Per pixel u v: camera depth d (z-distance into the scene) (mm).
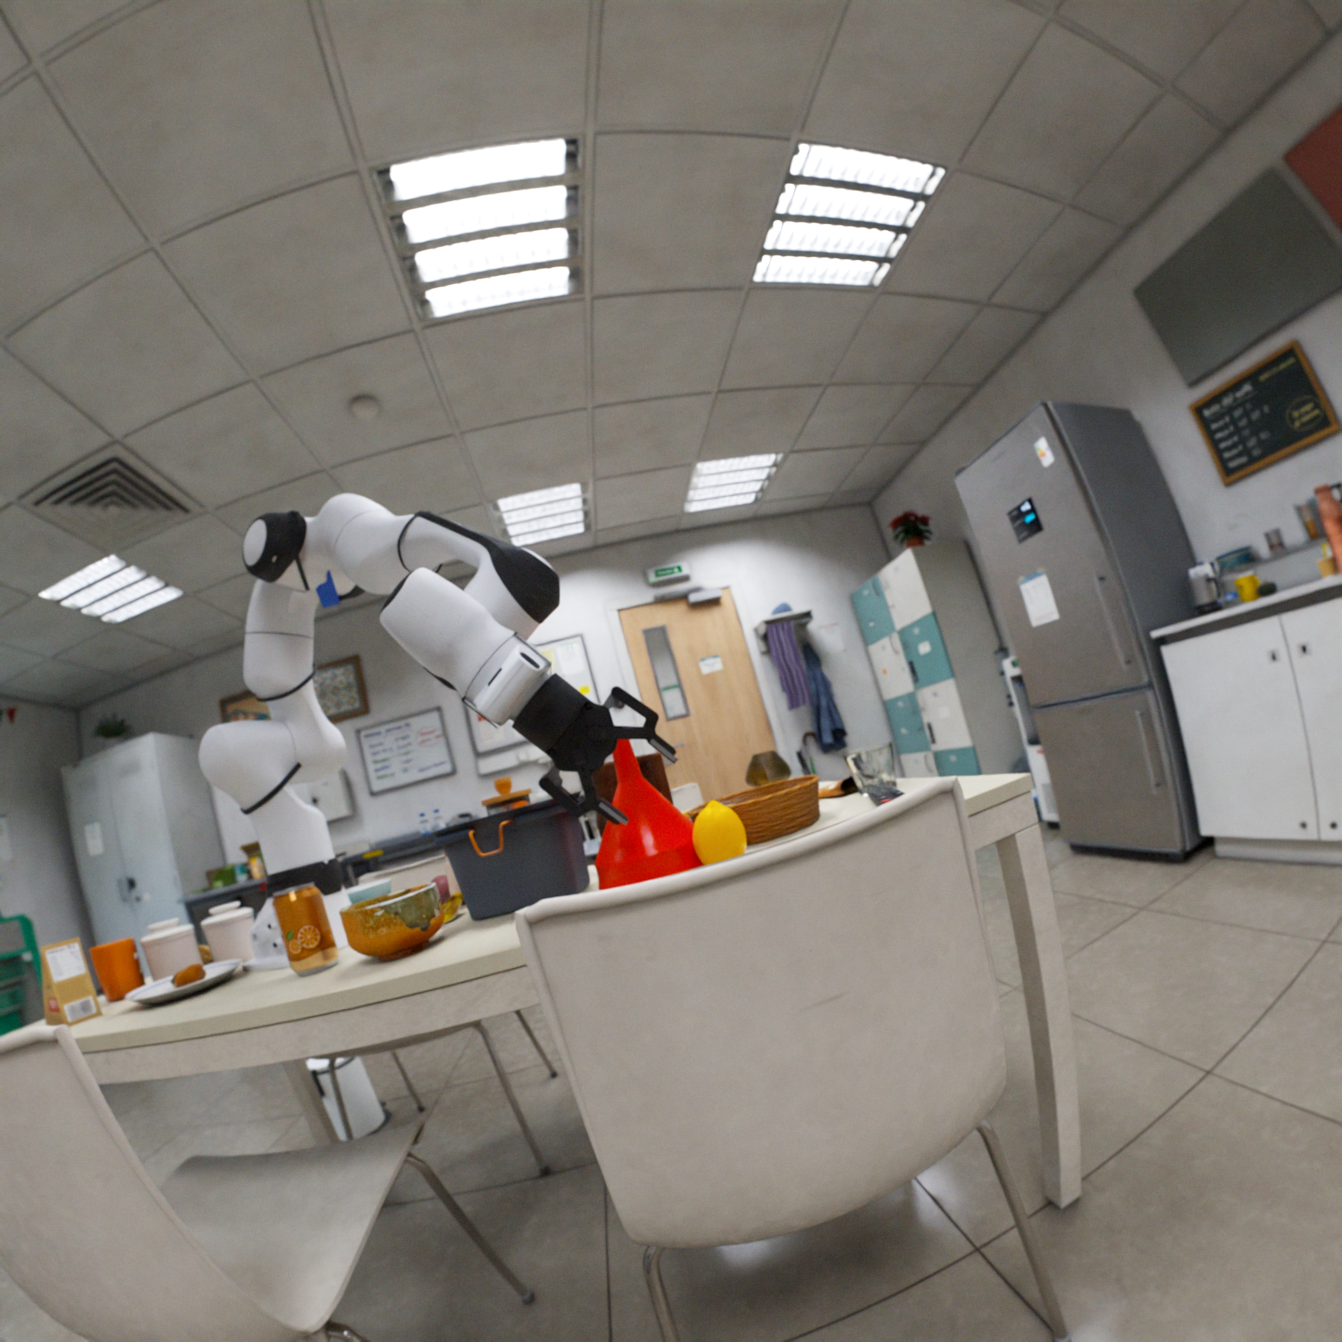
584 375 1881
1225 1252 372
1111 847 1869
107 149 392
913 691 3349
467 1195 995
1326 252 686
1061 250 1481
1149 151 918
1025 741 2557
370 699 3163
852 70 797
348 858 2594
